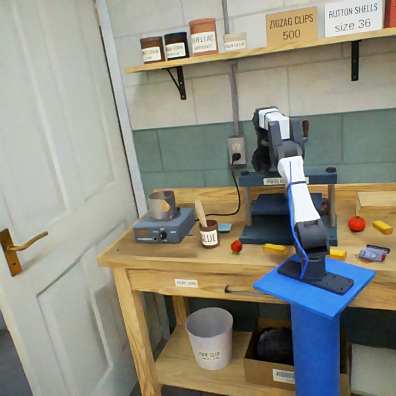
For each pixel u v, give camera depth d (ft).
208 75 5.223
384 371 4.925
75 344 4.845
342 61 4.655
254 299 4.166
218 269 4.080
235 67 5.073
